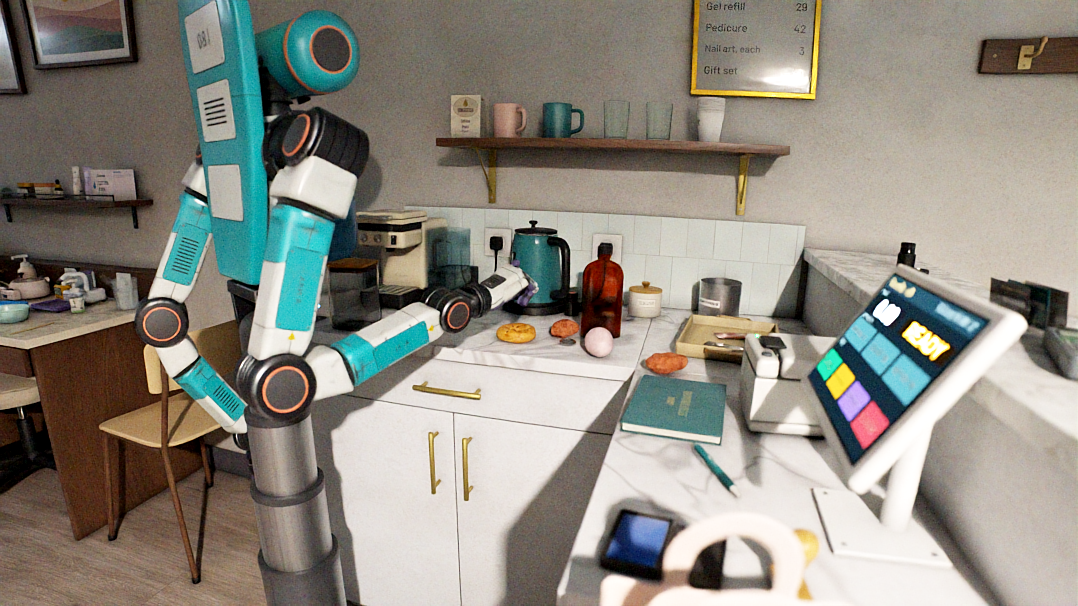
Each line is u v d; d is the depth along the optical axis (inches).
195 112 34.49
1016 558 17.63
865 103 53.25
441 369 48.49
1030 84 48.85
